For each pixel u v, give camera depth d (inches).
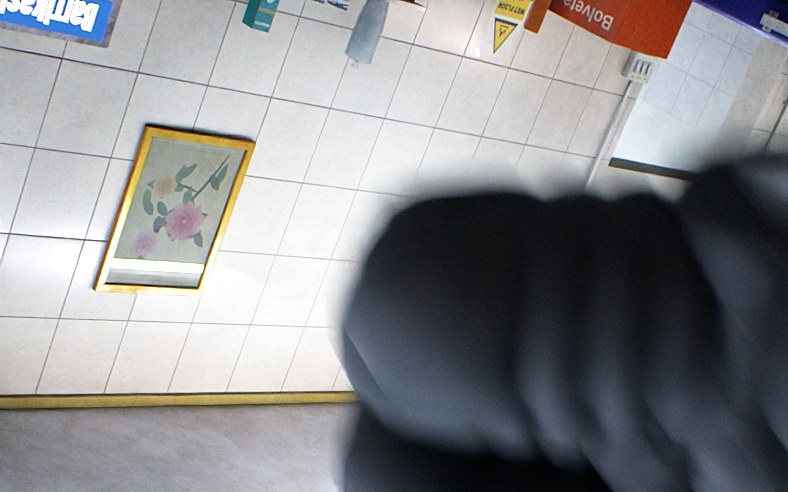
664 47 140.05
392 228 3.09
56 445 221.26
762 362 3.03
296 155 240.23
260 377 261.00
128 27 206.61
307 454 252.78
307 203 247.36
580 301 3.00
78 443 224.47
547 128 280.19
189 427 244.11
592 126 289.23
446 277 3.00
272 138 234.91
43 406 229.71
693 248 2.99
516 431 3.86
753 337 3.00
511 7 256.77
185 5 211.19
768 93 326.38
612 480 4.05
